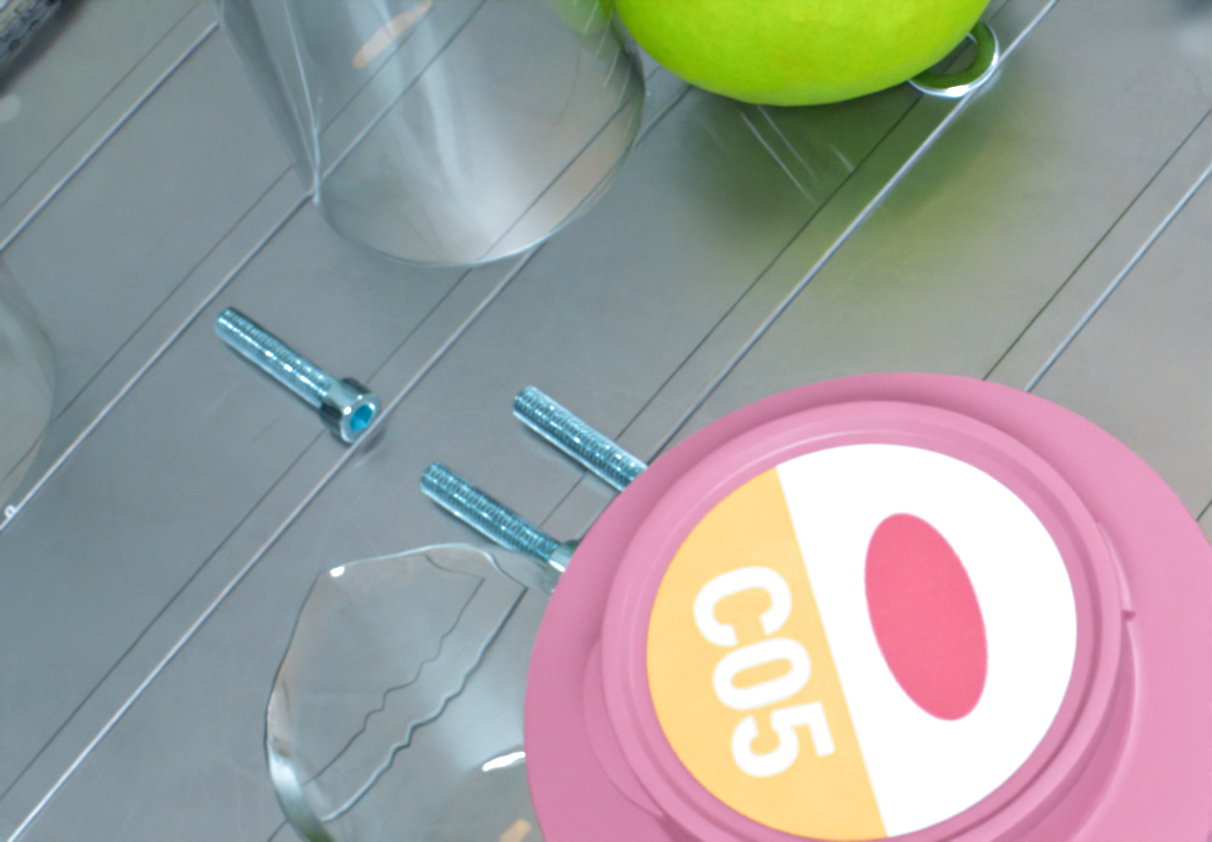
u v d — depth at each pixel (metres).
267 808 0.461
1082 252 0.503
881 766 0.296
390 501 0.488
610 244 0.511
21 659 0.478
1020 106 0.519
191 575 0.484
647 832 0.309
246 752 0.467
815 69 0.486
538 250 0.511
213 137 0.530
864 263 0.505
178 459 0.496
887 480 0.312
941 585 0.306
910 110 0.519
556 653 0.320
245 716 0.470
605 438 0.485
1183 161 0.509
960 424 0.314
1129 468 0.327
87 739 0.468
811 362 0.496
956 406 0.332
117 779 0.466
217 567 0.483
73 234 0.522
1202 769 0.308
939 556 0.307
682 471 0.331
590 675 0.306
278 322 0.508
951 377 0.334
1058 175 0.511
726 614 0.306
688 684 0.302
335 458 0.492
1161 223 0.503
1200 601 0.318
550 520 0.483
